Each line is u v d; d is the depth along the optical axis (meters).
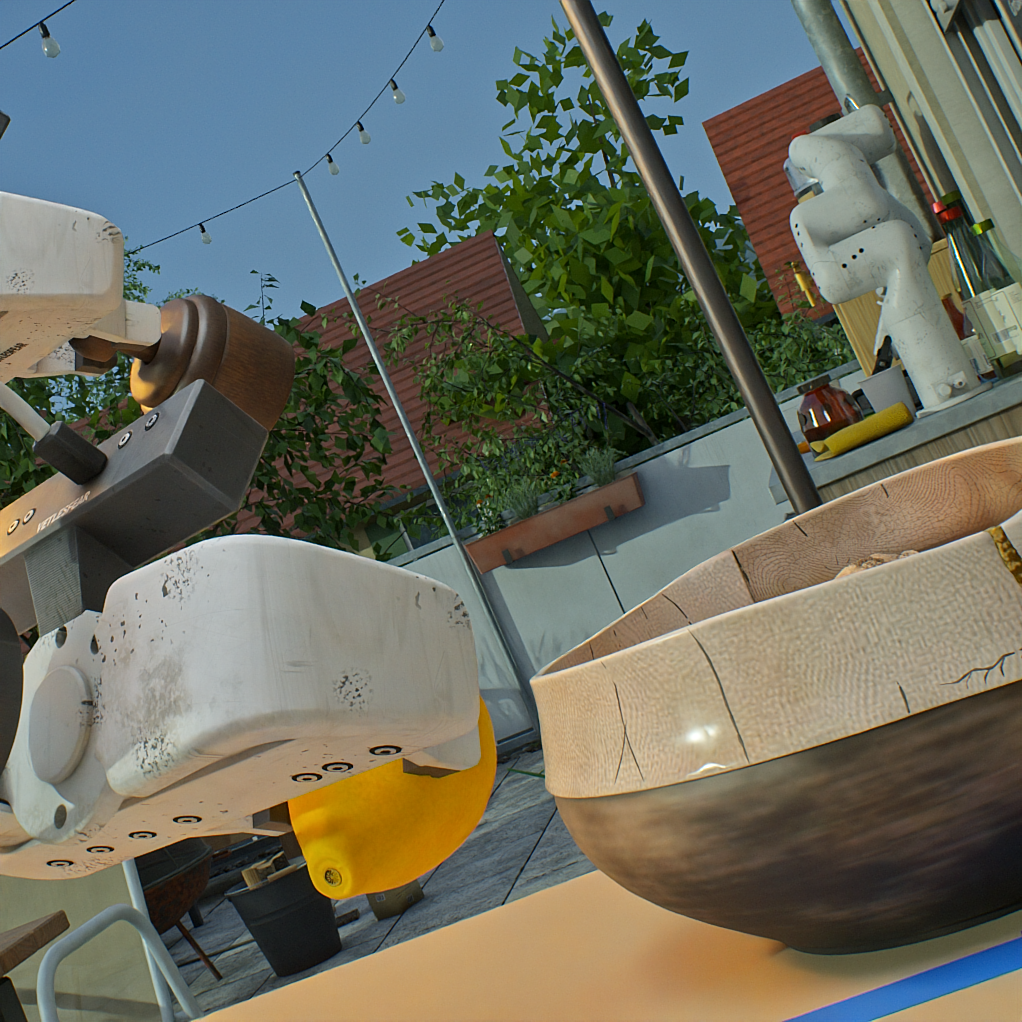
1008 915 0.741
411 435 8.149
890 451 2.742
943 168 3.849
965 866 0.708
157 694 0.439
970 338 3.279
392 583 0.446
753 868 0.726
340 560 0.441
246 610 0.428
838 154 3.036
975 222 3.739
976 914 0.742
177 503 0.480
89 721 0.475
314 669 0.424
